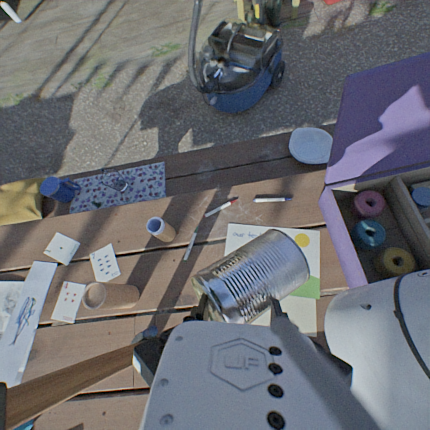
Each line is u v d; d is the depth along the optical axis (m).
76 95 1.994
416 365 0.221
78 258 0.636
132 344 0.489
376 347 0.247
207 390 0.121
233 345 0.155
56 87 2.075
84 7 2.435
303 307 0.505
